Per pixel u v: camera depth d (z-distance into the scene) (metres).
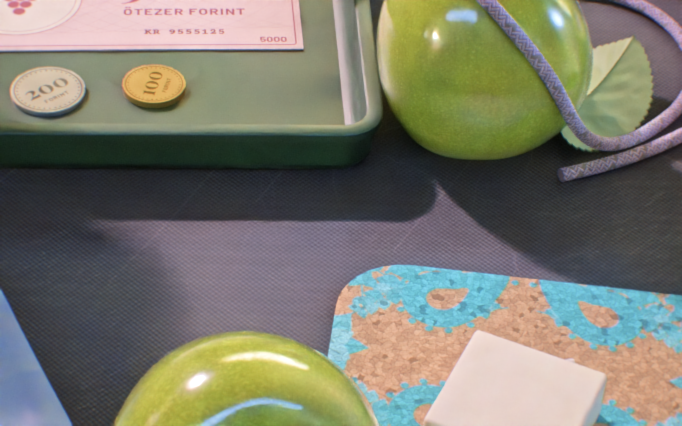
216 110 0.721
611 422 0.612
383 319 0.641
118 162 0.692
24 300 0.643
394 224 0.684
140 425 0.516
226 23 0.762
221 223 0.679
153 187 0.692
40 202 0.682
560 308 0.651
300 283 0.658
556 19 0.673
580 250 0.680
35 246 0.664
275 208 0.687
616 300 0.655
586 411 0.590
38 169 0.695
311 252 0.670
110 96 0.724
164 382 0.520
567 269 0.672
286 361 0.519
